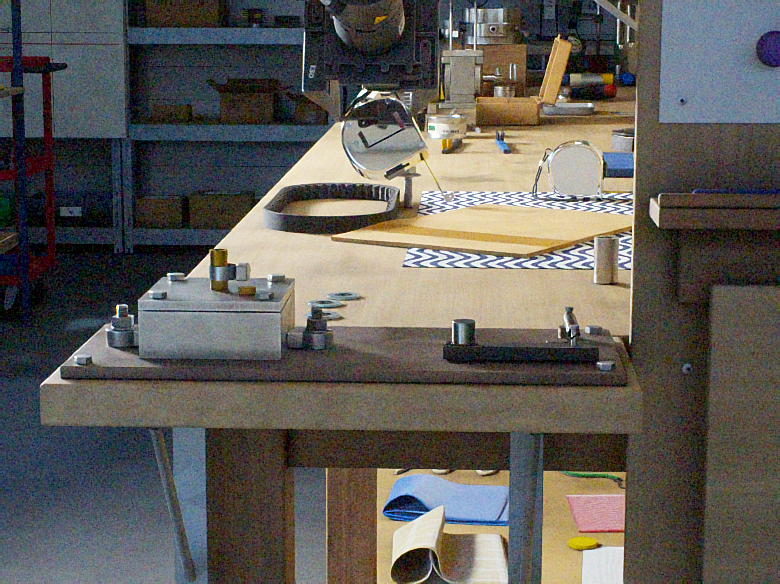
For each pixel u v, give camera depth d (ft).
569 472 11.003
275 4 25.112
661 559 4.095
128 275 22.855
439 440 4.248
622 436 4.225
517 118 9.963
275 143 25.450
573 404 3.509
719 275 3.916
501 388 3.525
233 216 24.480
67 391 3.554
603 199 6.570
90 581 11.206
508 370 3.567
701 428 4.038
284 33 23.891
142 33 23.982
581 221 5.849
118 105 24.070
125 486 13.314
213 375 3.585
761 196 3.733
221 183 25.588
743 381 3.898
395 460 4.261
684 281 3.922
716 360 3.893
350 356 3.697
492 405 3.517
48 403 3.560
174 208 24.510
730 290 3.865
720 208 3.745
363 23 4.505
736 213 3.740
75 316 20.054
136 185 25.511
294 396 3.534
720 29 3.878
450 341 3.692
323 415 3.537
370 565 8.379
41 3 23.883
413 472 11.075
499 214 6.033
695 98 3.906
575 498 10.506
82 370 3.596
